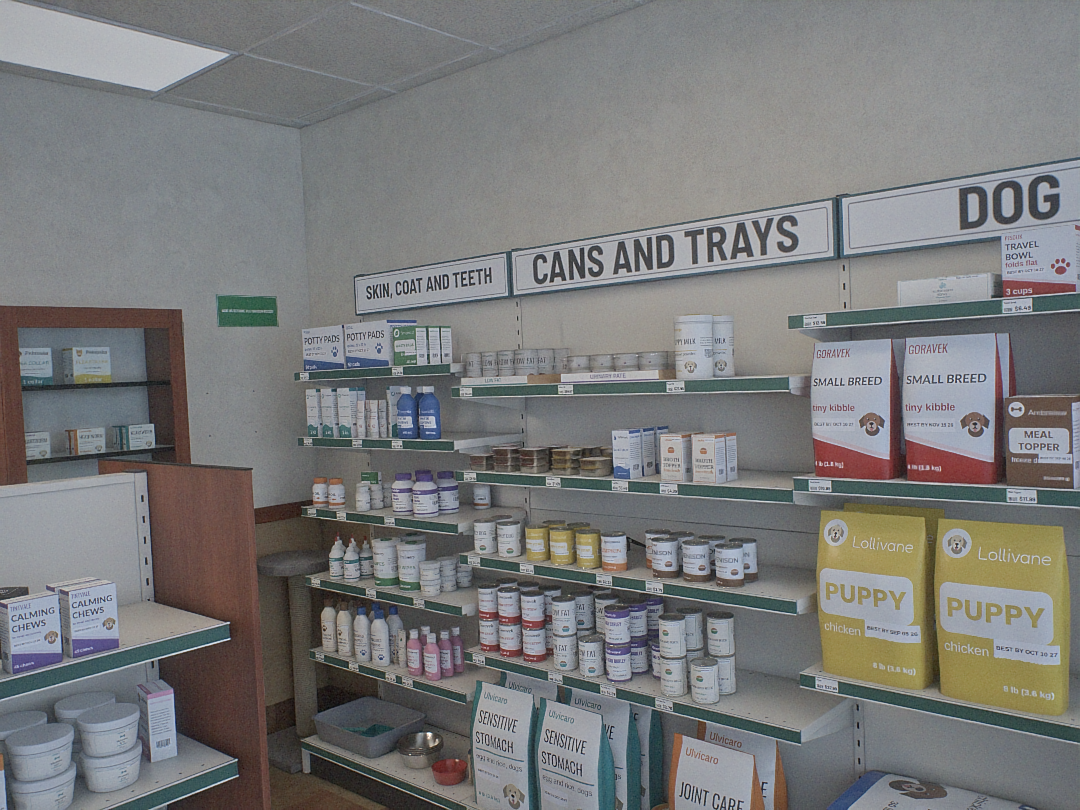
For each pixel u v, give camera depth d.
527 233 3.384
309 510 3.693
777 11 2.691
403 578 3.372
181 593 2.178
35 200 3.423
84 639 1.801
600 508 3.158
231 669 2.046
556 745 2.852
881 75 2.504
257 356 4.104
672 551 2.610
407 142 3.788
